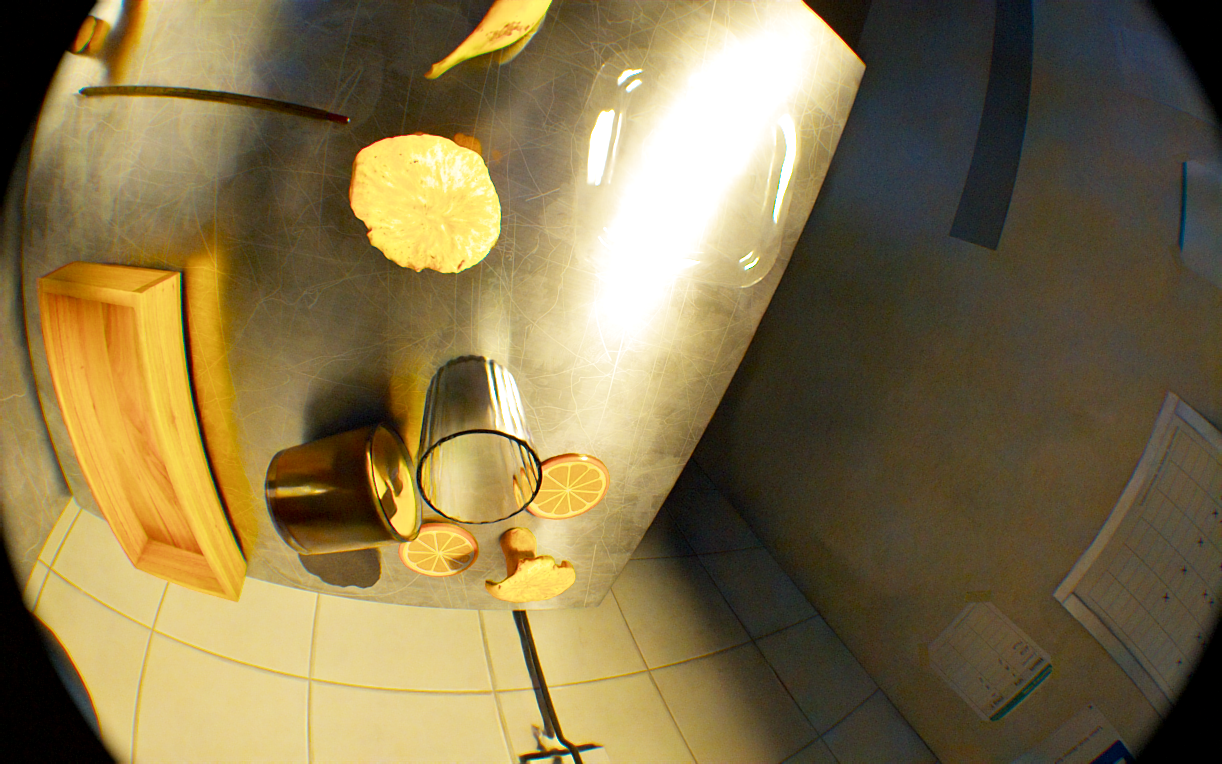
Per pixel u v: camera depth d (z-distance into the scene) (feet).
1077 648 0.601
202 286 0.511
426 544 1.009
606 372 0.997
